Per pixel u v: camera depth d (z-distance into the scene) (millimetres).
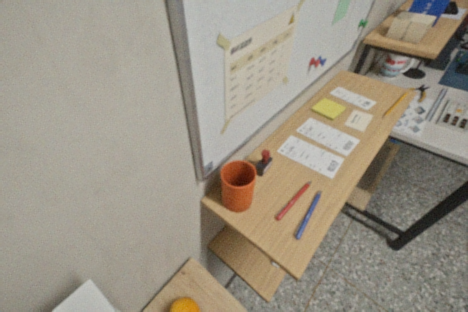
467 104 1135
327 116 743
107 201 335
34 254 293
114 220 364
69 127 249
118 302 491
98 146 283
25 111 216
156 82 301
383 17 1039
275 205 540
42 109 225
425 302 1295
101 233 357
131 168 338
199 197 541
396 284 1341
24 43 196
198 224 609
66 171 269
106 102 264
